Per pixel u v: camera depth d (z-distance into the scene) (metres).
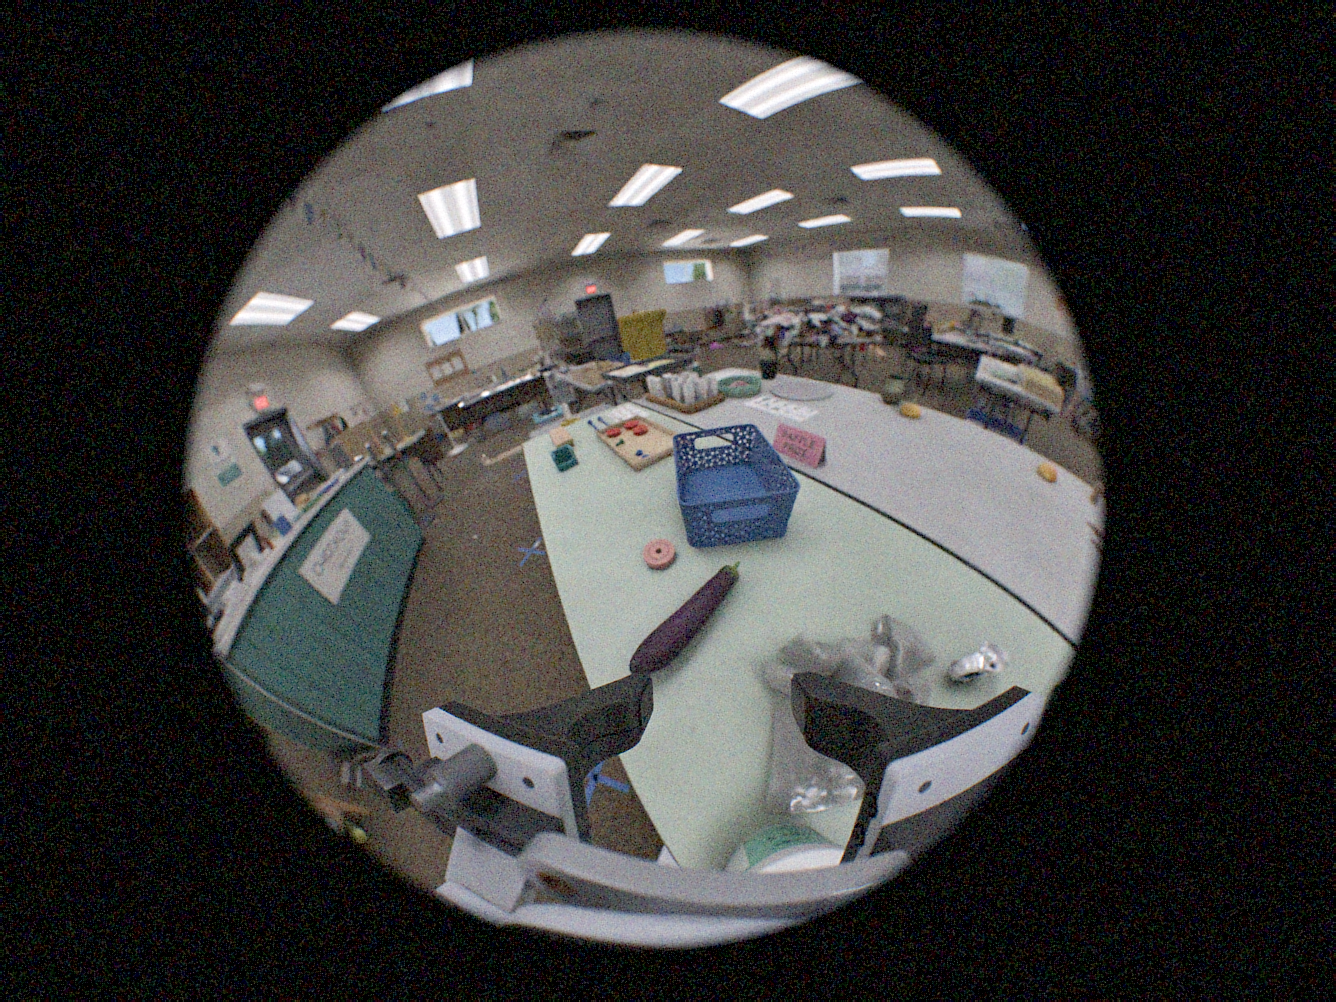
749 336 8.161
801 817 0.133
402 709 0.809
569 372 2.429
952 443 0.502
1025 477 0.318
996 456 0.408
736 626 0.327
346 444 1.963
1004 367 0.944
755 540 0.438
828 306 2.278
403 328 4.016
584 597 0.419
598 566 0.469
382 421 4.565
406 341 4.171
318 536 0.848
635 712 0.079
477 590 1.408
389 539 1.461
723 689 0.266
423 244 1.985
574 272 5.205
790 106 0.775
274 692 0.284
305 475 2.159
